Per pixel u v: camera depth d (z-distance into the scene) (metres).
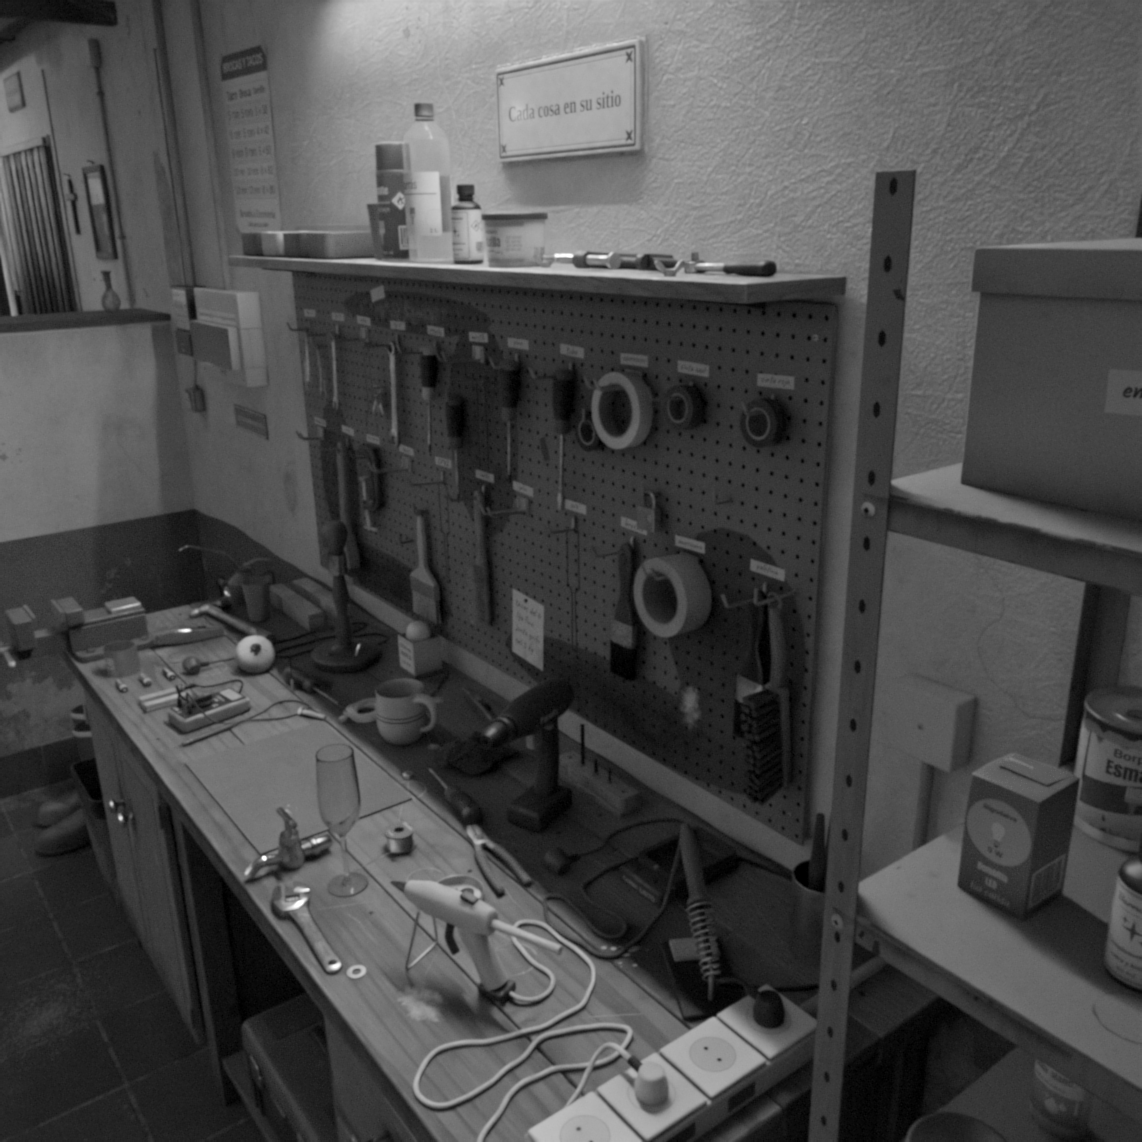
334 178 2.255
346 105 2.146
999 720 1.202
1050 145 1.023
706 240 1.416
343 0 2.068
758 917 1.440
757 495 1.403
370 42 2.018
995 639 1.184
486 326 1.850
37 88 4.143
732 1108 1.119
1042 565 0.676
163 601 3.595
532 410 1.789
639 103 1.449
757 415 1.354
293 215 2.461
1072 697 1.081
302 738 1.951
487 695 2.122
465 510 2.044
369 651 2.283
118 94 3.333
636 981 1.325
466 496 2.030
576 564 1.777
